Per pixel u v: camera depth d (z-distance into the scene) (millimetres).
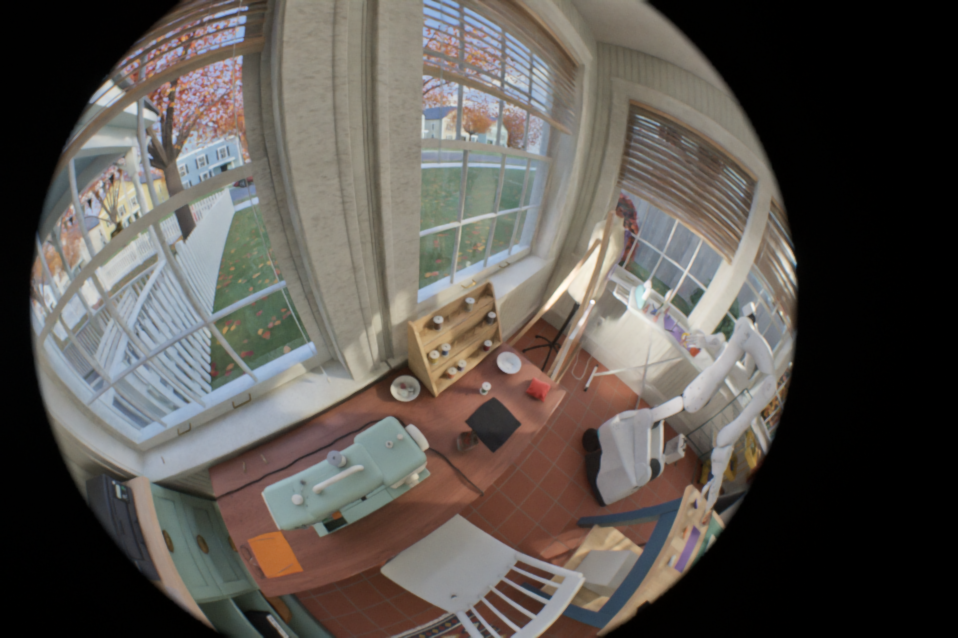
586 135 904
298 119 248
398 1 138
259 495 434
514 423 678
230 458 538
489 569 406
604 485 732
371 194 437
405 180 449
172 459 365
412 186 470
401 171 430
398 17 173
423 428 684
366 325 633
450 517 451
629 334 1329
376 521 440
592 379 1527
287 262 518
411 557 482
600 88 657
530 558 366
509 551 460
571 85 579
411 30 207
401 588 508
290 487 310
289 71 179
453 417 713
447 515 457
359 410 728
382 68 251
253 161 327
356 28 173
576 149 882
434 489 525
